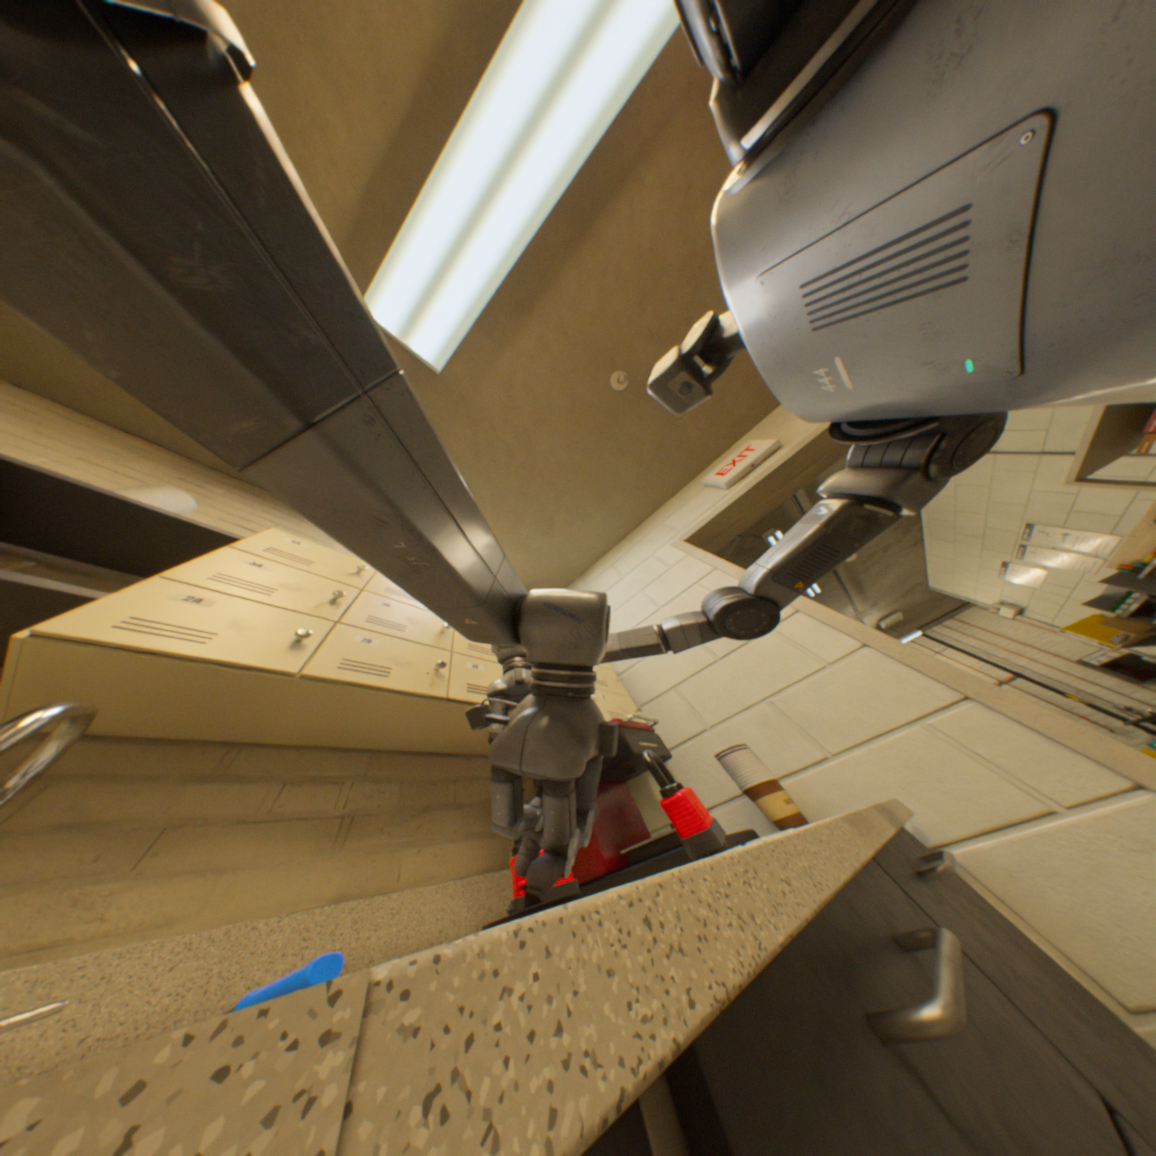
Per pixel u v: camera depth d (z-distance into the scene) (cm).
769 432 146.2
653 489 166.8
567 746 21.1
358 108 74.7
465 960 6.1
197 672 39.6
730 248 25.8
